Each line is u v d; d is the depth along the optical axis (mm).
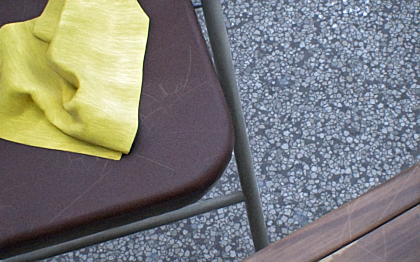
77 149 959
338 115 1479
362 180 1428
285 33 1553
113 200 933
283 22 1562
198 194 966
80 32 1002
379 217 642
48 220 928
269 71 1523
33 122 976
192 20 1022
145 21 1015
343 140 1460
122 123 946
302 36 1548
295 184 1433
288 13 1570
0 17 1040
